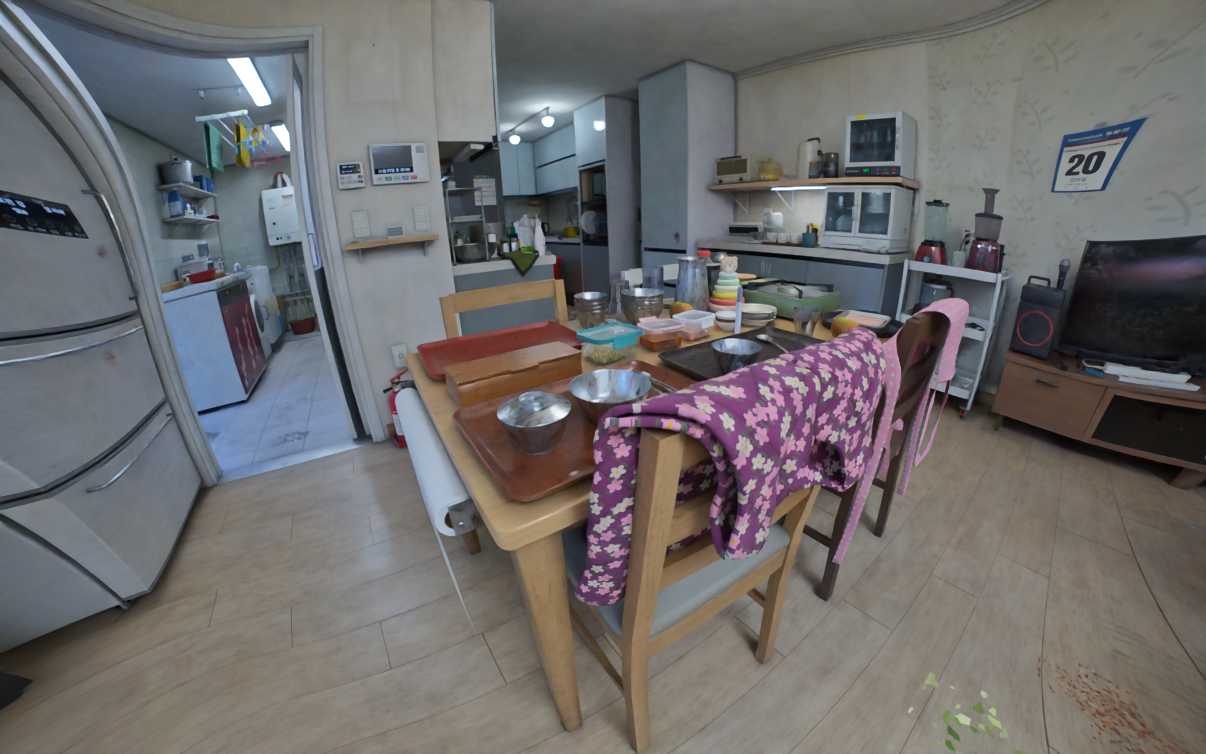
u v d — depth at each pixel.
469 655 0.914
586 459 0.542
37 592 0.744
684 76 2.706
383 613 1.021
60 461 0.736
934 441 1.713
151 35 1.006
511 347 1.047
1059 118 1.339
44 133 0.909
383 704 0.747
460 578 1.169
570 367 0.829
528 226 2.306
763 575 0.712
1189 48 1.127
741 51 2.437
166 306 1.977
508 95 3.333
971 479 1.398
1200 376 1.131
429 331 1.999
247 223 4.039
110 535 0.798
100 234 0.987
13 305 0.738
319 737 0.626
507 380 0.752
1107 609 0.764
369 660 0.864
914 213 2.111
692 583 0.629
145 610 0.853
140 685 0.689
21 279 0.763
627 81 3.140
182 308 2.054
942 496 1.339
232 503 1.429
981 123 1.630
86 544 0.759
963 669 0.693
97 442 0.833
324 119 1.449
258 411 2.354
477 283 2.091
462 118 1.797
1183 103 1.140
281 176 4.025
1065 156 1.352
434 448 0.671
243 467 1.703
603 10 1.890
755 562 0.673
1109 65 1.218
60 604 0.768
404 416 0.814
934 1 1.383
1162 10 1.148
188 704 0.654
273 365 3.307
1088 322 1.336
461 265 2.018
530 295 1.314
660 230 3.371
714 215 3.215
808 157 2.370
